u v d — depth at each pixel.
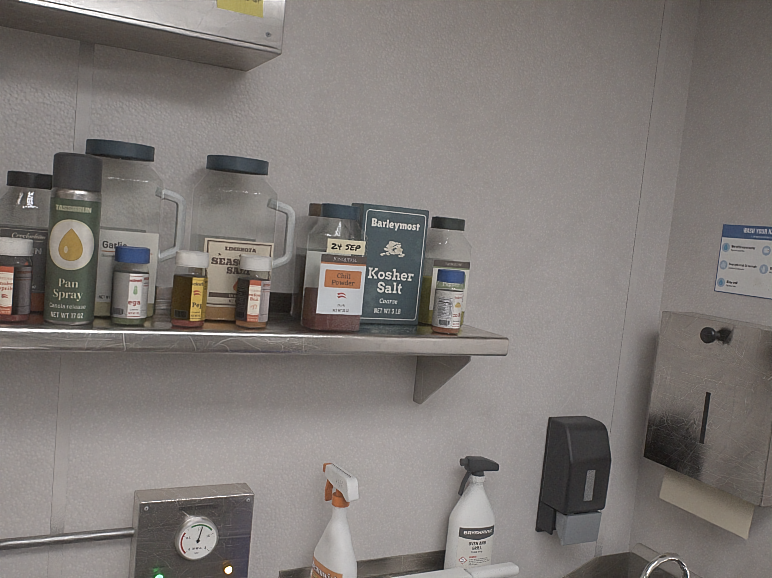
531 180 1.601
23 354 1.200
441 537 1.610
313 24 1.347
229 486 1.363
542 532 1.736
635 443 1.835
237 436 1.377
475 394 1.604
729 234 1.648
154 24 1.050
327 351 1.196
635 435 1.831
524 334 1.643
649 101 1.721
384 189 1.449
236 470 1.385
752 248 1.595
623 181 1.716
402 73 1.436
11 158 1.159
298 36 1.337
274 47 1.126
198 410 1.339
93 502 1.277
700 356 1.584
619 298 1.754
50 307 1.024
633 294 1.769
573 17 1.598
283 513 1.437
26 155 1.168
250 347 1.138
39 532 1.244
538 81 1.578
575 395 1.730
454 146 1.507
